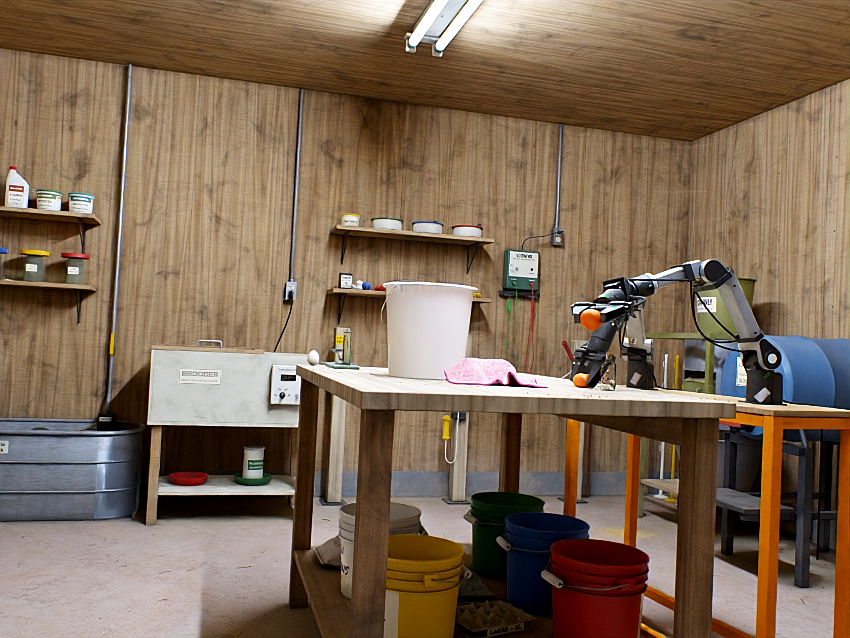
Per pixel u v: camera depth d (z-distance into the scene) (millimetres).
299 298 4464
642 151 5085
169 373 3646
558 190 4884
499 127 4815
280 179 4446
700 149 5078
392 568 1761
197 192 4321
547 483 4862
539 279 4872
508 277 4733
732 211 4724
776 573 1820
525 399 1602
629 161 5058
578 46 3651
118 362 4195
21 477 3586
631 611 1815
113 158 4205
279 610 2596
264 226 4417
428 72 4105
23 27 3761
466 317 2146
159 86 4276
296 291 4460
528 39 3598
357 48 3816
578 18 3342
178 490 3703
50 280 4111
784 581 3232
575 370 2098
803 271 4122
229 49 3916
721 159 4857
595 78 4069
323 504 4240
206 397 3689
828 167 3993
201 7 3424
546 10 3279
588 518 4252
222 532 3567
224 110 4368
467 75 4121
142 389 4226
